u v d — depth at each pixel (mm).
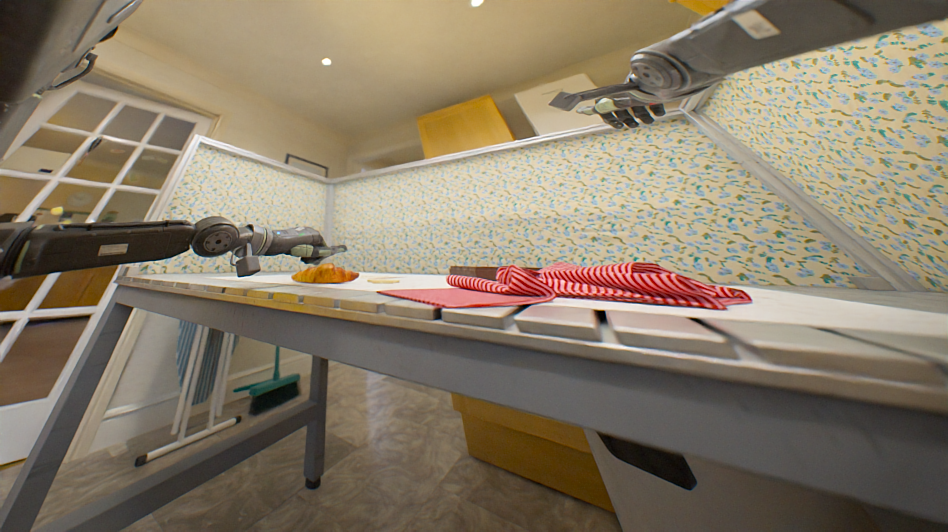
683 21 1543
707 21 191
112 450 934
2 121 284
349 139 3050
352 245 1224
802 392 133
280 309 343
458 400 978
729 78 617
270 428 761
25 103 306
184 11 1516
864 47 379
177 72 1846
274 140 2254
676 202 709
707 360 147
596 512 721
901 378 118
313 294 328
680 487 374
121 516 513
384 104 2385
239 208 1036
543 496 768
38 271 284
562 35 1647
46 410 953
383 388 1418
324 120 2666
